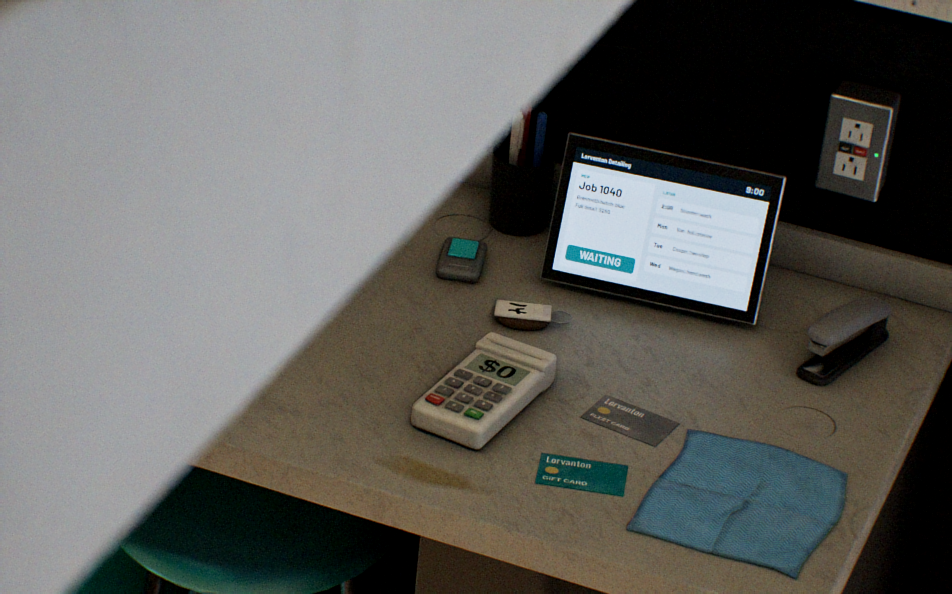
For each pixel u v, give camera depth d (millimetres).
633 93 2789
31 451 197
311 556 2637
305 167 236
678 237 2662
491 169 2884
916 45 2638
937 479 2865
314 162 238
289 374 2512
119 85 194
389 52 250
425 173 270
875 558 2624
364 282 2686
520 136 2762
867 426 2526
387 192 260
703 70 2744
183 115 207
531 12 291
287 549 2637
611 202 2674
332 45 235
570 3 305
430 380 2526
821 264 2778
